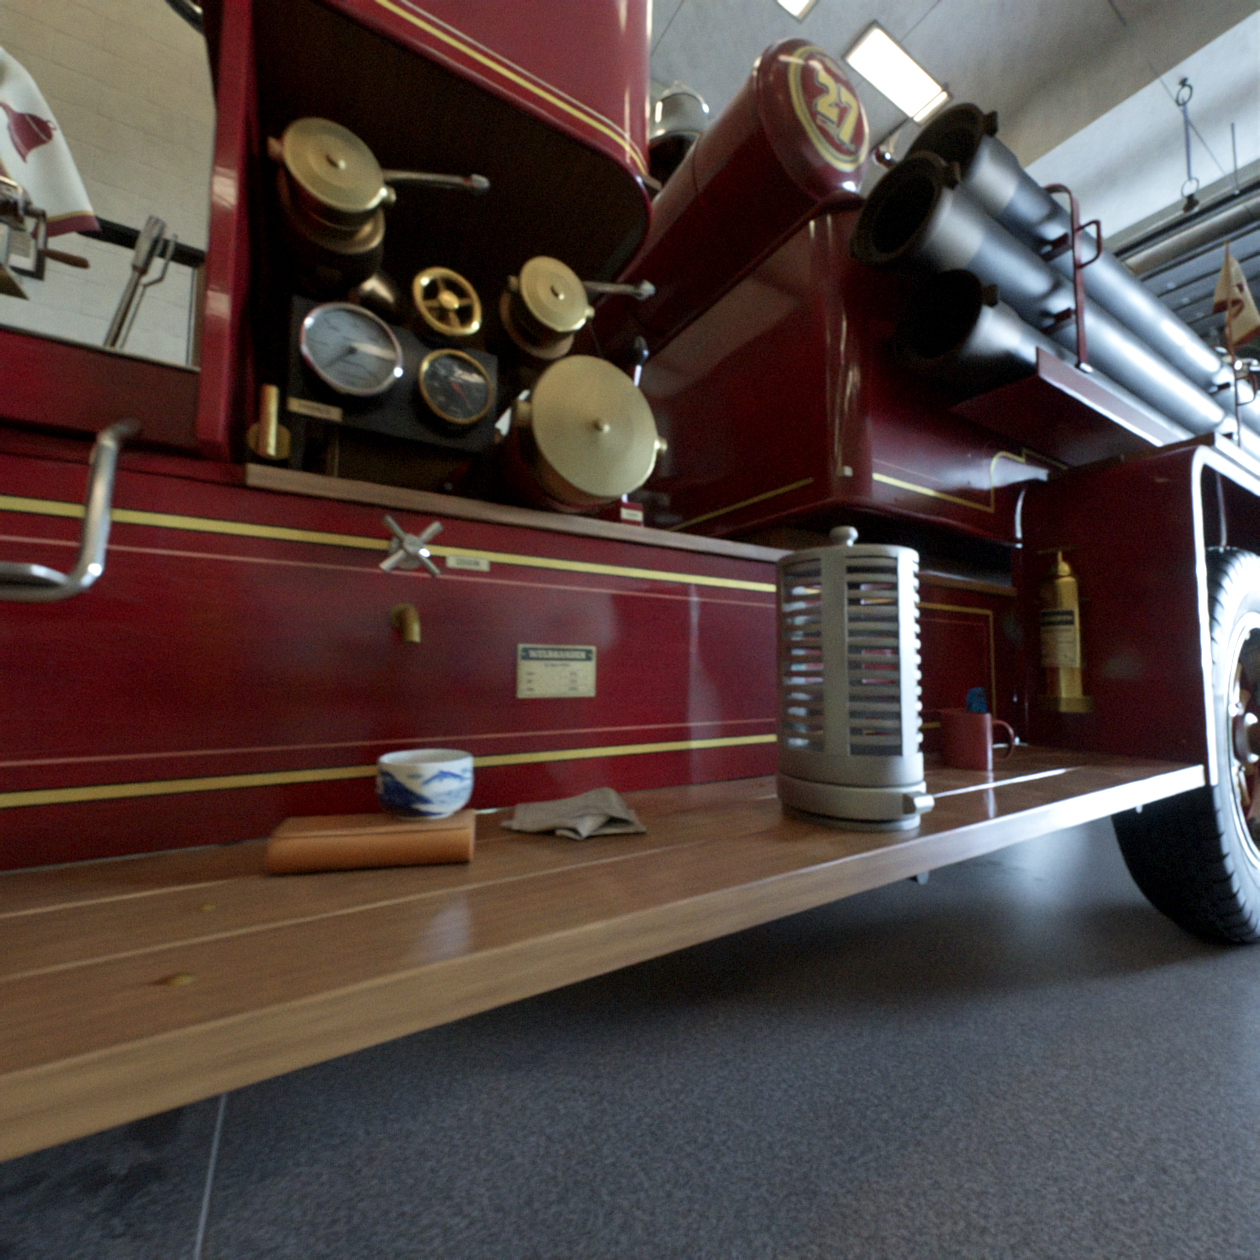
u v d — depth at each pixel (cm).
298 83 62.2
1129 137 516.4
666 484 151.7
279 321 105.9
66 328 308.5
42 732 47.1
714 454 134.3
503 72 63.7
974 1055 97.8
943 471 118.0
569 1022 105.6
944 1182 73.6
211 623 53.5
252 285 66.6
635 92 74.8
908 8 474.9
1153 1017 109.1
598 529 74.7
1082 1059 97.2
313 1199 70.3
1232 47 440.9
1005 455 132.1
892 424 109.4
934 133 103.8
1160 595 110.9
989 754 97.1
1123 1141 80.4
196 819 52.1
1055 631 118.6
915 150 106.1
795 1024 105.7
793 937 139.6
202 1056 26.8
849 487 103.9
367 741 59.9
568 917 38.8
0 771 45.7
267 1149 77.4
